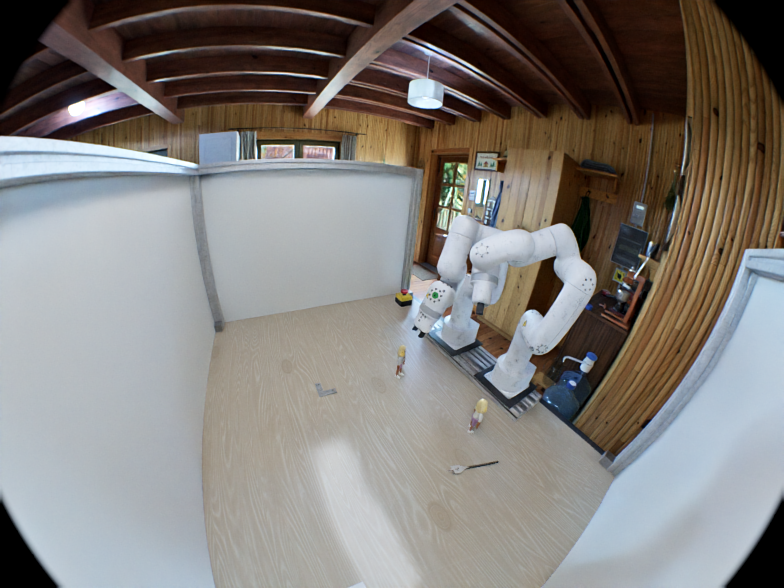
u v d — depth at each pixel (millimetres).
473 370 823
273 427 581
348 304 1265
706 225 316
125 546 83
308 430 595
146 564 93
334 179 973
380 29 883
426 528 385
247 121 2512
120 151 191
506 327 2451
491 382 758
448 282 769
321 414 651
